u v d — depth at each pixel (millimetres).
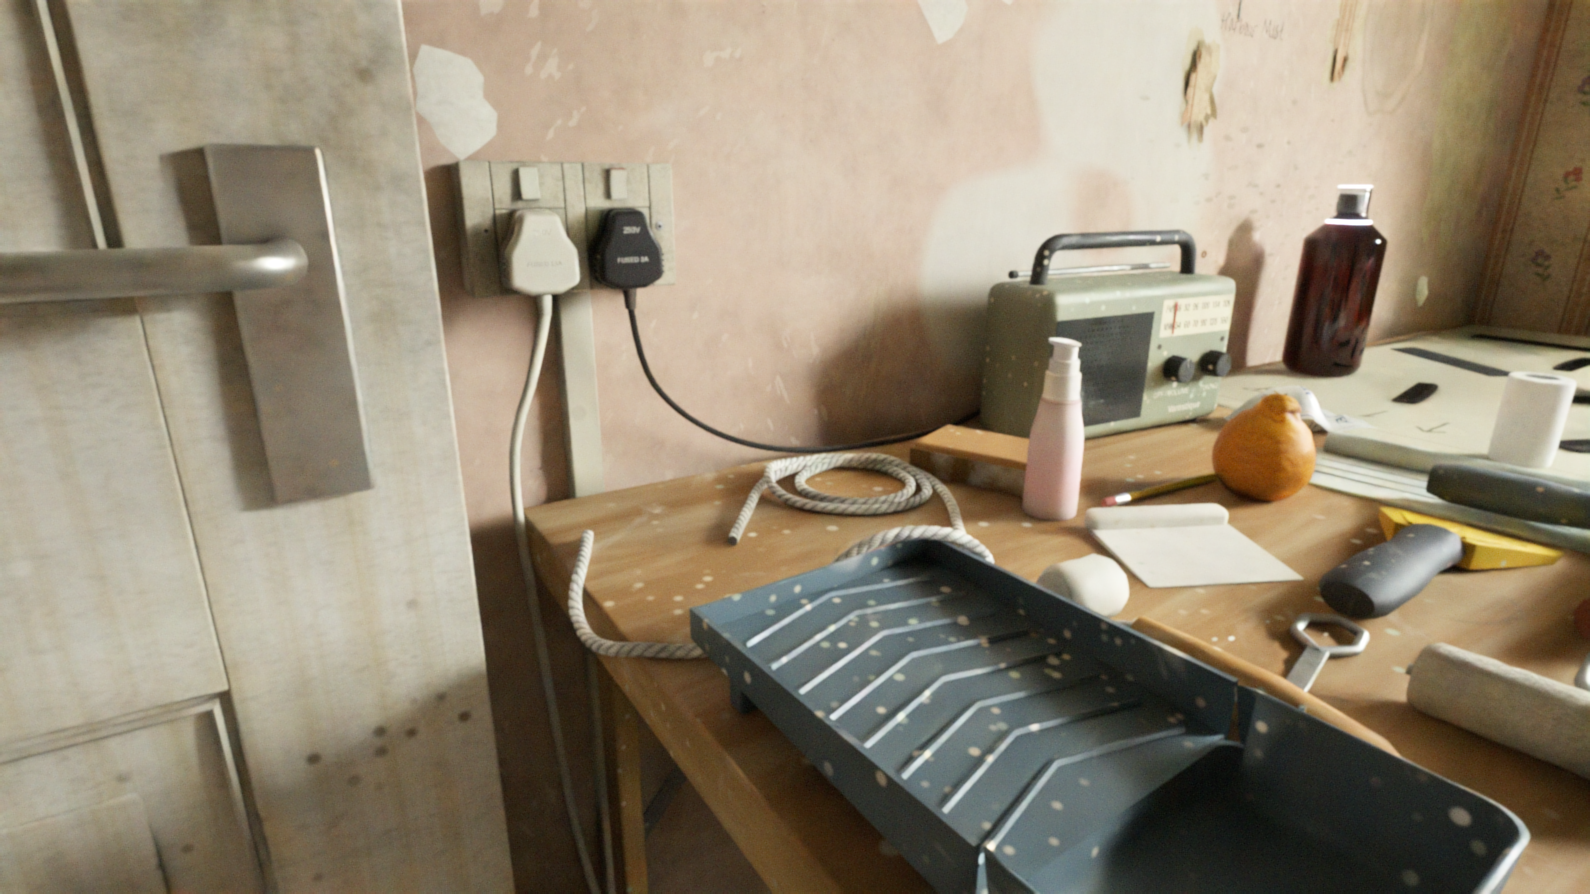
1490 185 1394
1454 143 1286
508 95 555
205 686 389
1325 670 415
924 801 263
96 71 314
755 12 631
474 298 577
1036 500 596
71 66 314
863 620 400
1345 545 558
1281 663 421
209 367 357
